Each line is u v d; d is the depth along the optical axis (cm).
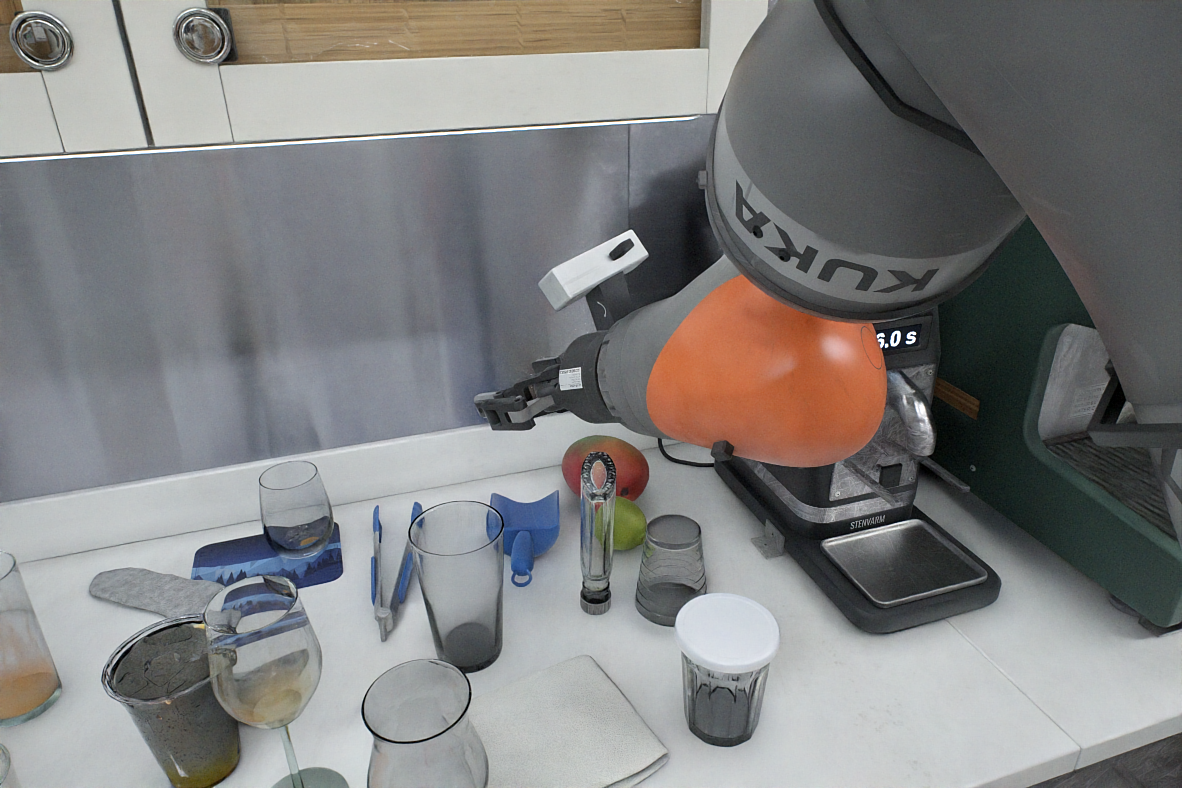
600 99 62.3
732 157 33.0
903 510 93.1
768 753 68.9
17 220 81.1
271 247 89.8
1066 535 84.4
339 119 57.1
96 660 80.2
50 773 68.3
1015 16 14.5
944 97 18.2
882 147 27.9
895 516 93.1
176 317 89.7
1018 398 87.9
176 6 51.4
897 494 91.5
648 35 66.1
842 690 75.1
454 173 92.8
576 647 80.7
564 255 101.1
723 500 104.2
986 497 94.8
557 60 60.1
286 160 86.7
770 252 33.8
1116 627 81.9
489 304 100.7
